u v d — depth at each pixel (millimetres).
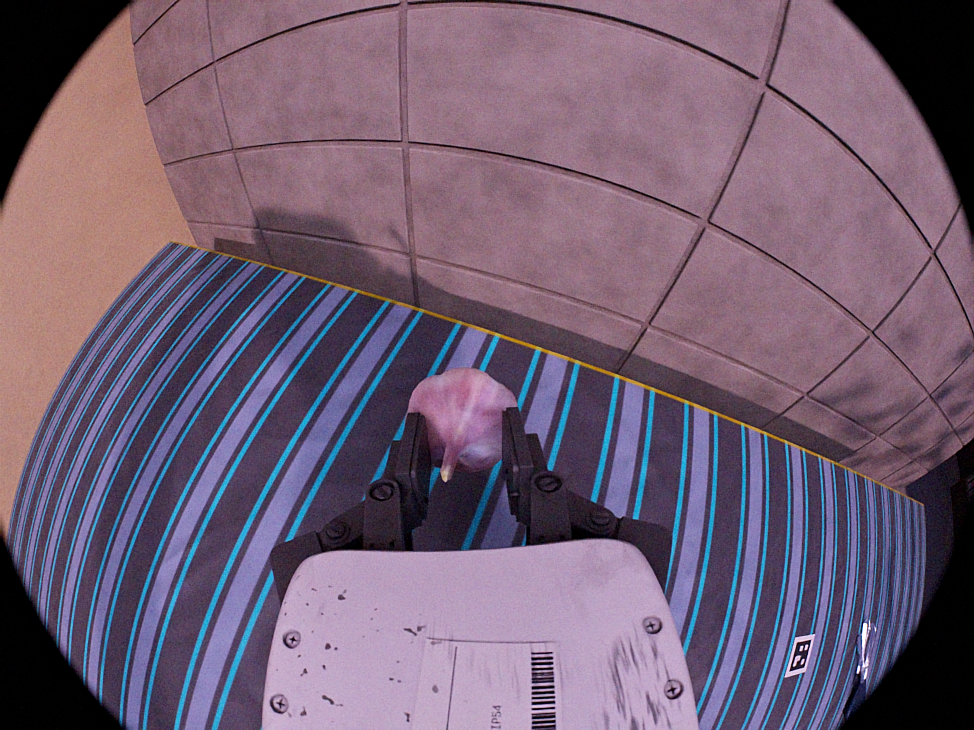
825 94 114
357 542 95
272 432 272
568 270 463
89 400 247
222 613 169
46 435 188
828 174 182
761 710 111
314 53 265
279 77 297
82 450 205
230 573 193
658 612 56
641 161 300
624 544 76
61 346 344
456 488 262
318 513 238
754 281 346
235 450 257
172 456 239
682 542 239
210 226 626
